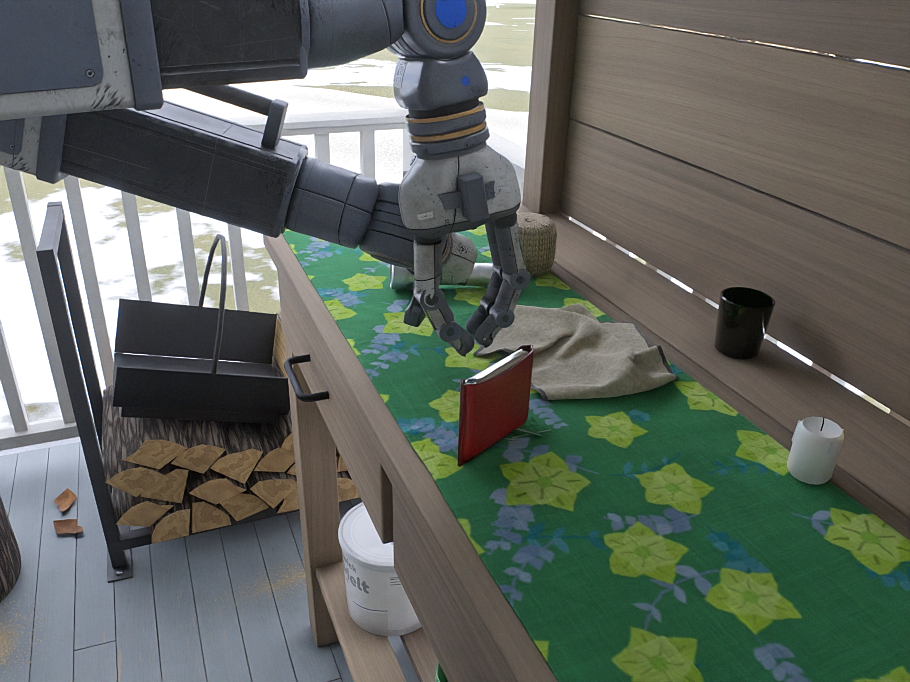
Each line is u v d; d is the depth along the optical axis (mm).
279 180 624
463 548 560
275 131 629
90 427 1534
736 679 459
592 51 1132
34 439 1964
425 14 486
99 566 1711
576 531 578
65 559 1725
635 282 1029
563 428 703
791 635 489
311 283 994
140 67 410
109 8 392
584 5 1132
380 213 656
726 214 923
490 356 826
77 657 1483
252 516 1788
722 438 696
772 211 853
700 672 463
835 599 519
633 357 780
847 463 667
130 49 403
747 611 509
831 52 744
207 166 617
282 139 668
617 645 481
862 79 716
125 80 410
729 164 905
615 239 1156
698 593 523
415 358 817
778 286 862
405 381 773
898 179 698
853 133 736
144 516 1640
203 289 1824
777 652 477
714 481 638
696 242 983
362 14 467
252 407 1690
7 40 374
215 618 1591
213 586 1672
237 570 1719
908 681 456
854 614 507
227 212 637
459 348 621
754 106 852
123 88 412
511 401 664
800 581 535
